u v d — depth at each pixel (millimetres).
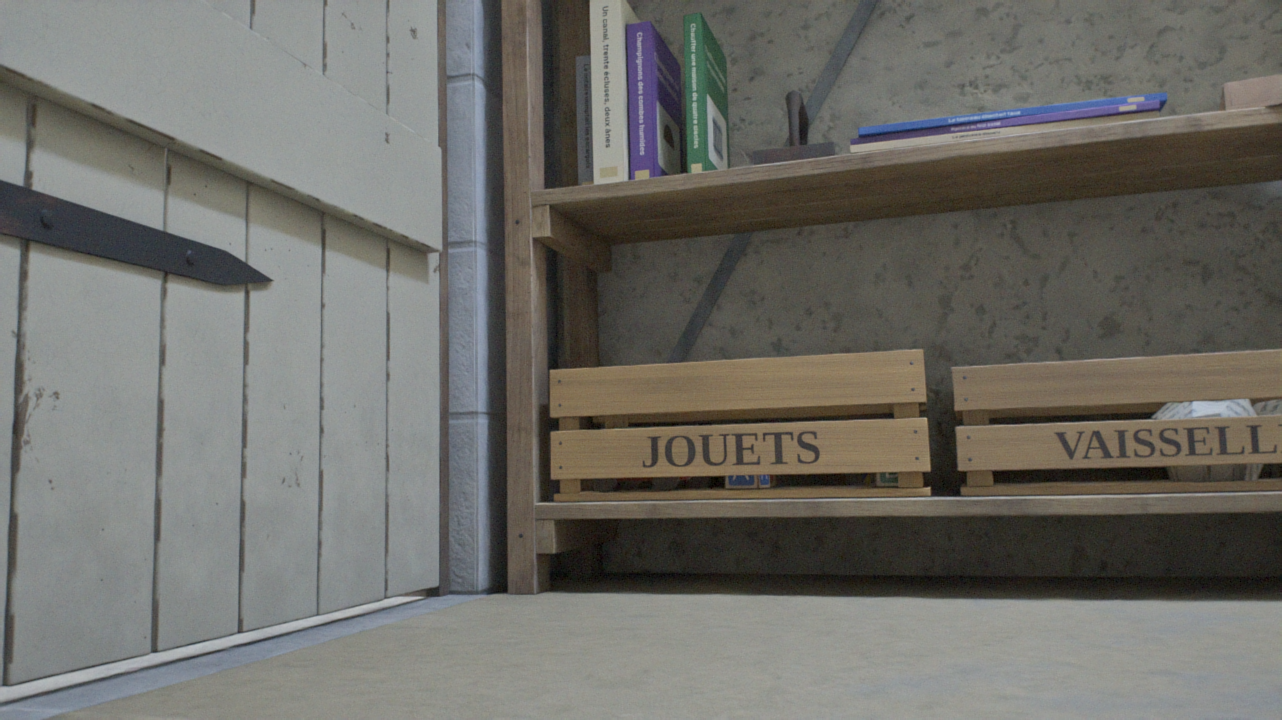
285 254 885
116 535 689
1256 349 1143
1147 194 1194
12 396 618
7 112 625
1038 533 1191
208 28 777
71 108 668
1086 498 962
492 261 1207
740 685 620
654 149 1185
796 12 1344
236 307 820
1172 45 1202
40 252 643
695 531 1312
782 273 1313
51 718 574
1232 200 1166
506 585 1194
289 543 867
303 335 902
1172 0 1207
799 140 1147
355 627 905
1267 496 917
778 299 1311
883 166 1052
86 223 675
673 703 576
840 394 1049
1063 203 1221
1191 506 935
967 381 1015
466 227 1174
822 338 1289
